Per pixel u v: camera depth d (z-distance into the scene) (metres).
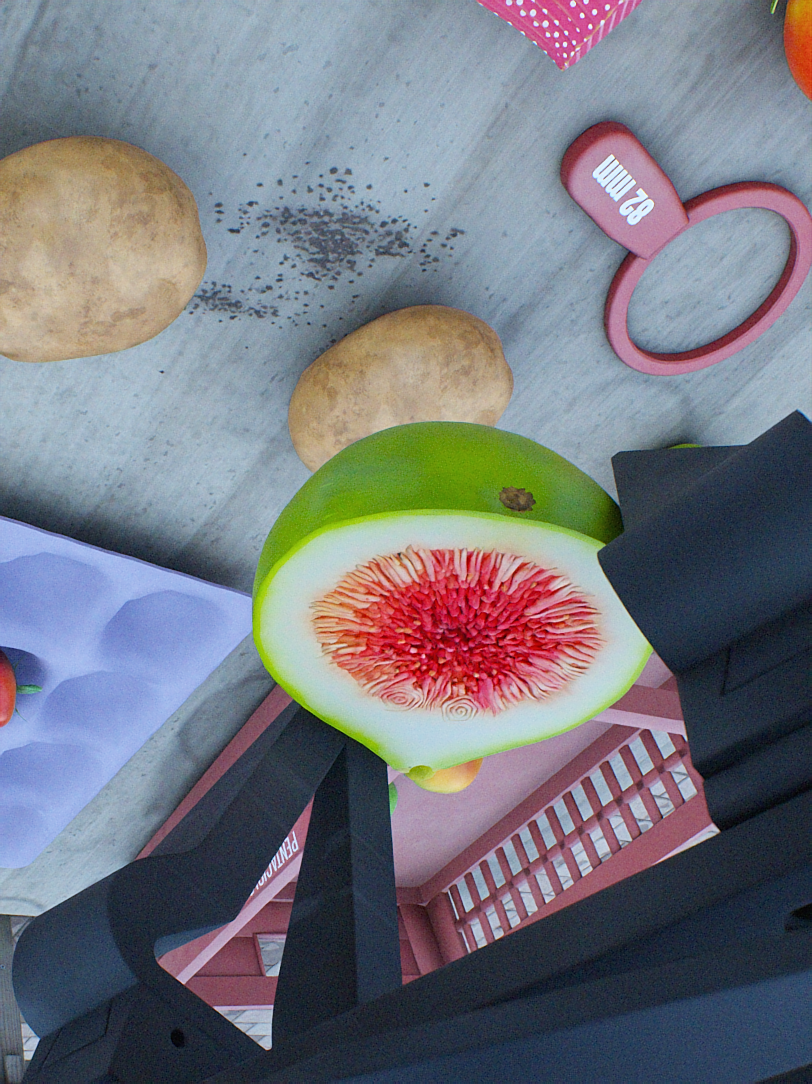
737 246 0.517
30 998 0.134
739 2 0.423
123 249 0.377
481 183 0.460
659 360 0.554
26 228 0.374
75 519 0.562
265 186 0.440
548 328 0.531
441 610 0.146
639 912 0.077
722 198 0.484
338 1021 0.095
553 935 0.082
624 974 0.061
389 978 0.156
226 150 0.424
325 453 0.493
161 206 0.377
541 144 0.452
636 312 0.535
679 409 0.597
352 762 0.173
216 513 0.581
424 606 0.145
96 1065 0.119
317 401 0.481
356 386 0.470
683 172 0.478
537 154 0.455
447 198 0.462
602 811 0.847
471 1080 0.064
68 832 0.814
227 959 0.866
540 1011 0.062
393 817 0.891
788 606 0.086
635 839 0.815
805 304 0.556
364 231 0.465
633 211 0.471
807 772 0.074
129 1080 0.117
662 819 0.797
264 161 0.431
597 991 0.061
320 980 0.156
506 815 0.932
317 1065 0.069
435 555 0.137
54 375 0.489
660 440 0.613
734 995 0.057
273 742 0.162
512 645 0.150
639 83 0.440
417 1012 0.087
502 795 0.903
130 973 0.125
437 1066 0.064
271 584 0.141
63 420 0.510
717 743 0.081
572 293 0.517
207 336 0.491
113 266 0.379
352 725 0.166
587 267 0.507
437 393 0.465
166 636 0.636
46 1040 0.133
